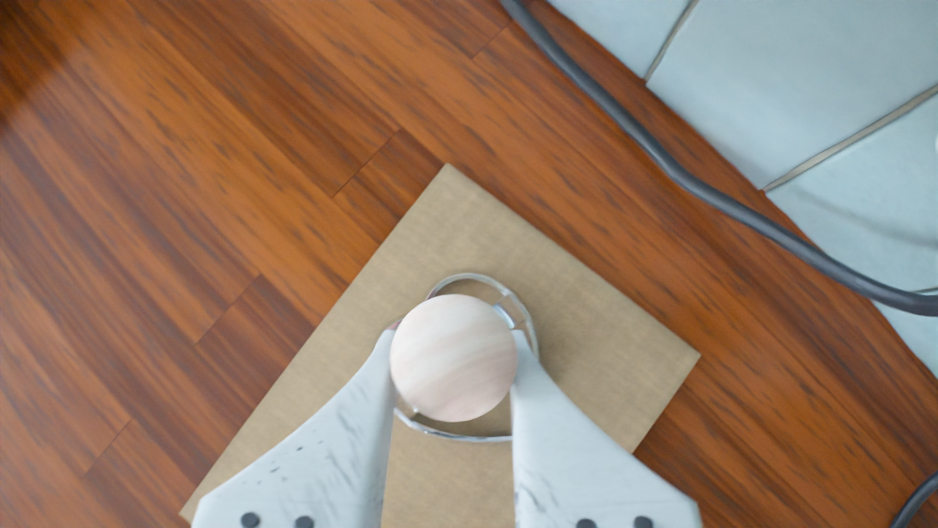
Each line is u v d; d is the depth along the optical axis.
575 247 0.262
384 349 0.187
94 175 0.264
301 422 0.248
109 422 0.250
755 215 0.240
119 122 0.268
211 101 0.269
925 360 0.252
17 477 0.246
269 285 0.259
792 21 0.172
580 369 0.252
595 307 0.255
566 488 0.143
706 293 0.260
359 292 0.255
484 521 0.244
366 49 0.273
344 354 0.252
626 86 0.272
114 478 0.247
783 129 0.217
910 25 0.137
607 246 0.263
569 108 0.270
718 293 0.261
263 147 0.266
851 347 0.258
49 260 0.259
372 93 0.270
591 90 0.264
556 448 0.154
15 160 0.265
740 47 0.202
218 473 0.245
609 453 0.152
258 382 0.254
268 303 0.258
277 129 0.268
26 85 0.270
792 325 0.259
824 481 0.250
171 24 0.274
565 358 0.253
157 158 0.265
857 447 0.252
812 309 0.260
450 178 0.261
